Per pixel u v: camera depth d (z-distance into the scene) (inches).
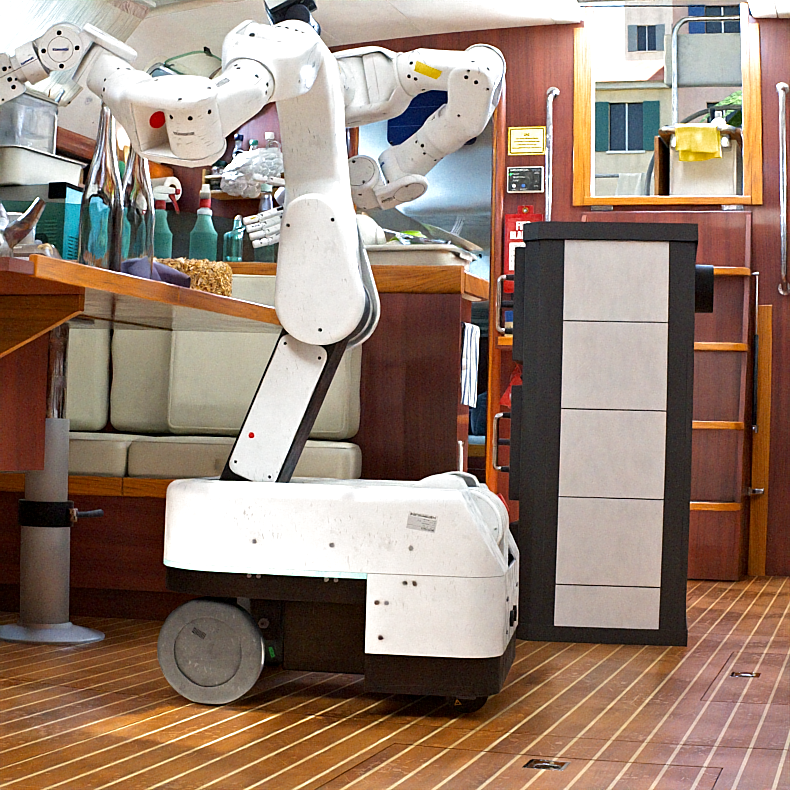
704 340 200.20
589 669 115.64
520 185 211.76
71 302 100.00
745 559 200.05
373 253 164.93
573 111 210.46
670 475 130.21
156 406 157.97
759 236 201.11
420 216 254.58
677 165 249.87
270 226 118.71
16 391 112.45
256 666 95.30
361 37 218.74
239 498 95.27
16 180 165.56
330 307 100.72
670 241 130.92
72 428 159.23
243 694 100.64
